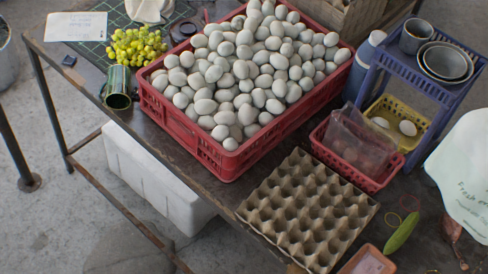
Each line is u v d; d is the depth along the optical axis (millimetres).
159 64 1687
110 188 2601
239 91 1658
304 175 1665
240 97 1593
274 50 1721
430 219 1619
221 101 1616
